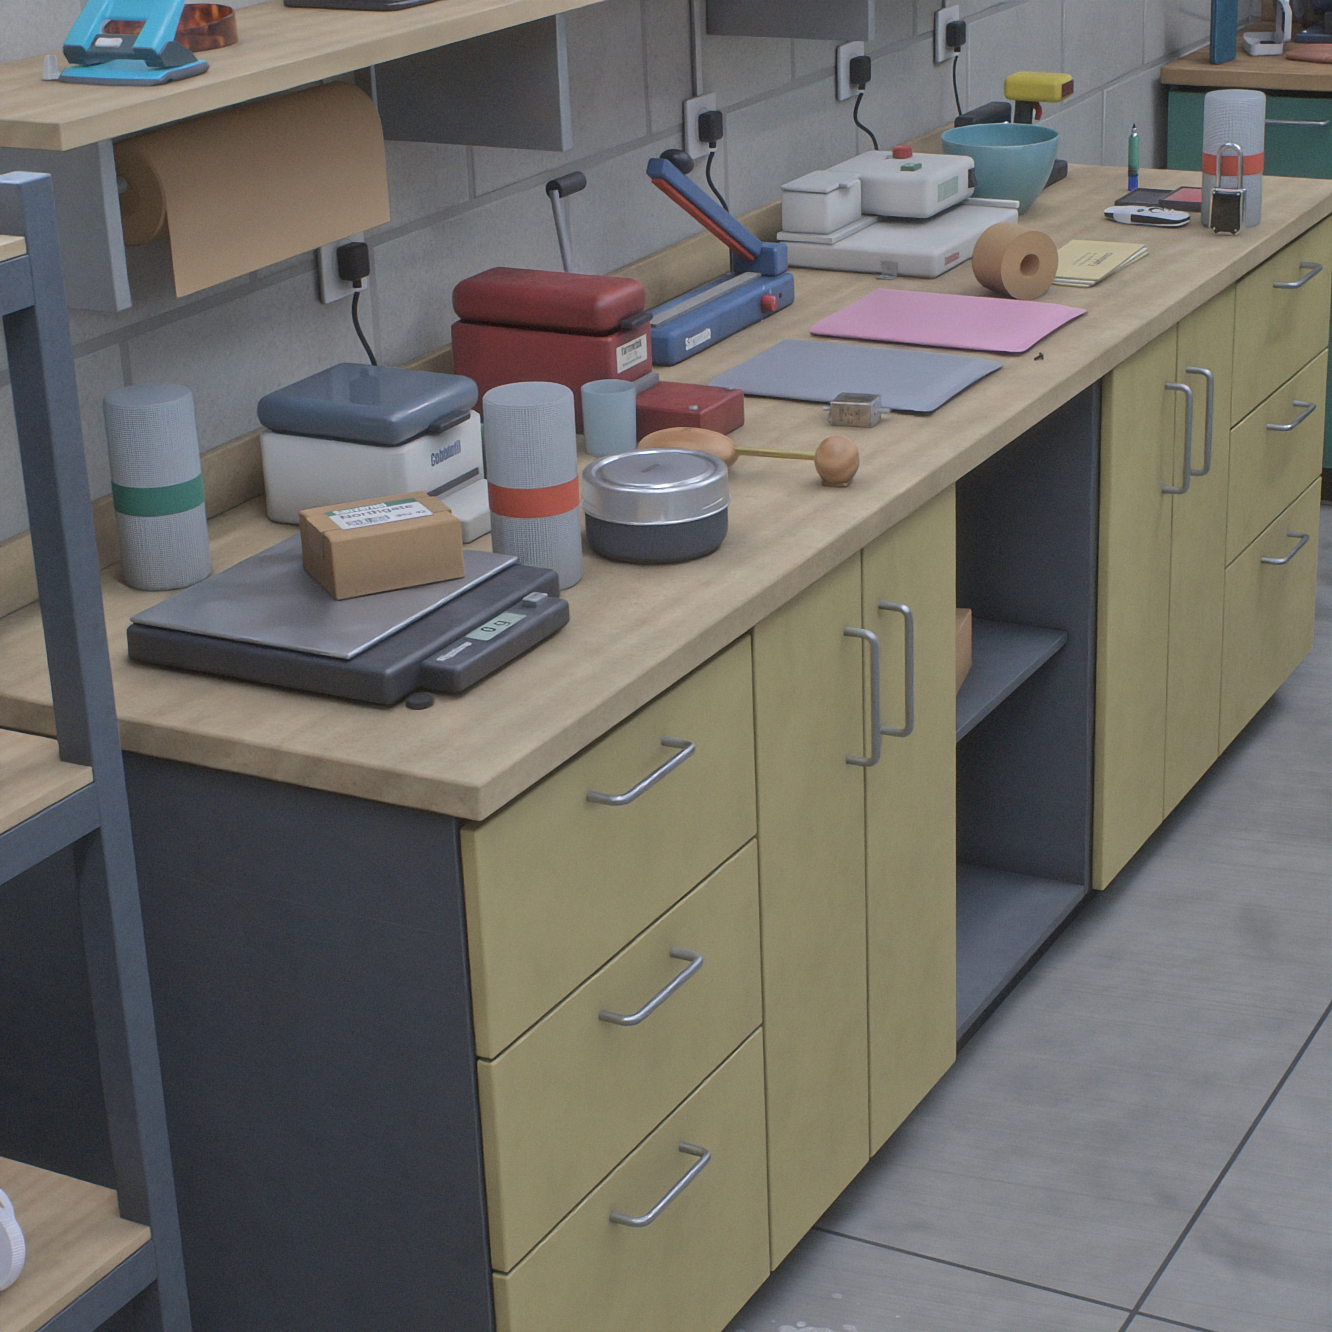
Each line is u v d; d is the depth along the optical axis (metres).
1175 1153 3.374
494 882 2.348
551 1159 2.511
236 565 2.671
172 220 2.673
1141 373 3.673
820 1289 3.132
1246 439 4.154
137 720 2.439
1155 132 5.594
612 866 2.535
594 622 2.624
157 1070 2.262
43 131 2.297
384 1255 2.533
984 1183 3.327
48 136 2.297
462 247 3.374
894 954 3.187
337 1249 2.561
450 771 2.301
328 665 2.441
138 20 2.482
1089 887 3.857
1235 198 4.029
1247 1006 3.714
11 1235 2.182
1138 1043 3.632
